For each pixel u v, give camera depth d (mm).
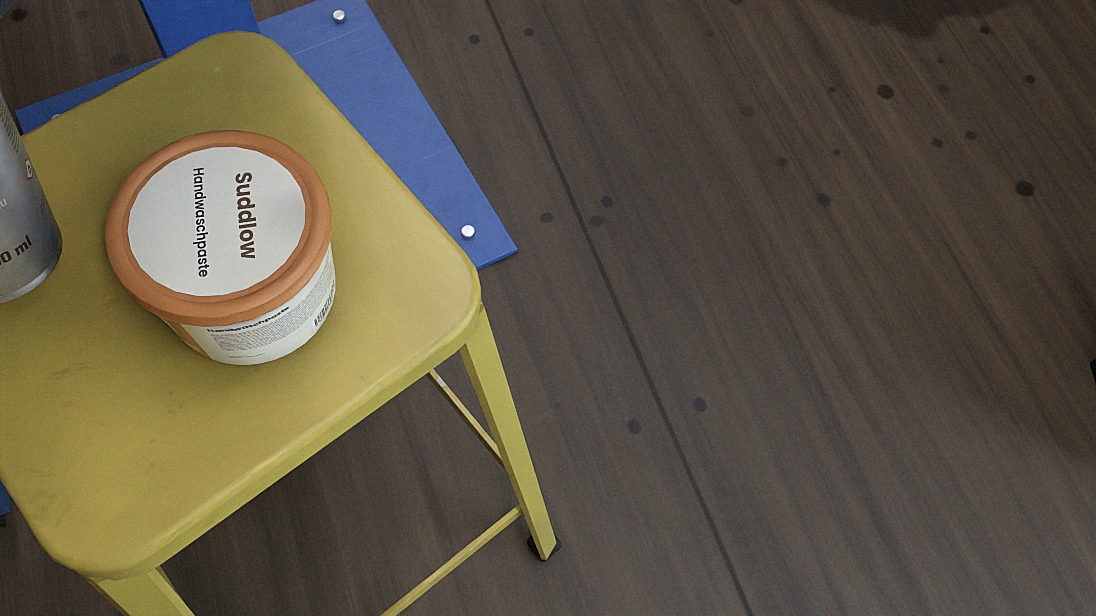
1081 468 1226
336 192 588
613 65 1468
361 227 578
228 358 521
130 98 610
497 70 1452
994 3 1566
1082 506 1205
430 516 1155
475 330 584
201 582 1108
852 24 1530
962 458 1224
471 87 1435
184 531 500
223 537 1131
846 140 1430
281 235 480
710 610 1125
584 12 1510
